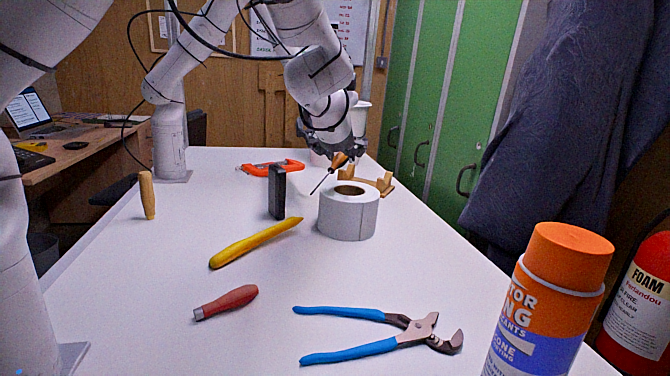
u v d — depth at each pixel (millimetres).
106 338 481
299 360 459
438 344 506
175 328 508
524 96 780
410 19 1365
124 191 1791
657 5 706
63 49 276
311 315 554
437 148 1146
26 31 248
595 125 736
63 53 279
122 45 2372
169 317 528
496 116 851
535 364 363
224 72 2552
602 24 681
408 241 820
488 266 737
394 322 545
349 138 660
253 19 2444
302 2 382
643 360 775
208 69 2525
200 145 1942
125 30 2343
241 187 1088
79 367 434
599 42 690
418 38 1294
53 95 2357
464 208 923
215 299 575
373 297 609
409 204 1050
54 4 248
